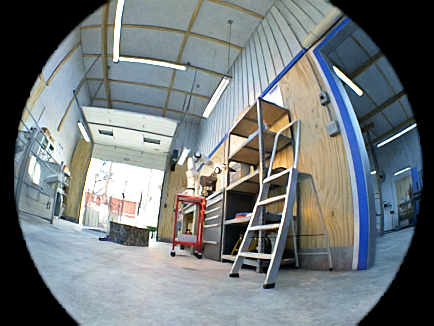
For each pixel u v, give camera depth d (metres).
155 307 0.503
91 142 6.119
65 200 5.124
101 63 4.379
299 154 1.891
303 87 1.904
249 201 2.595
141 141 6.038
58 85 3.183
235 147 3.637
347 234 1.130
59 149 4.396
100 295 0.450
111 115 4.558
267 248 1.575
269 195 2.307
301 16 1.835
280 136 1.930
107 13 2.574
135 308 0.447
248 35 3.773
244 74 3.823
